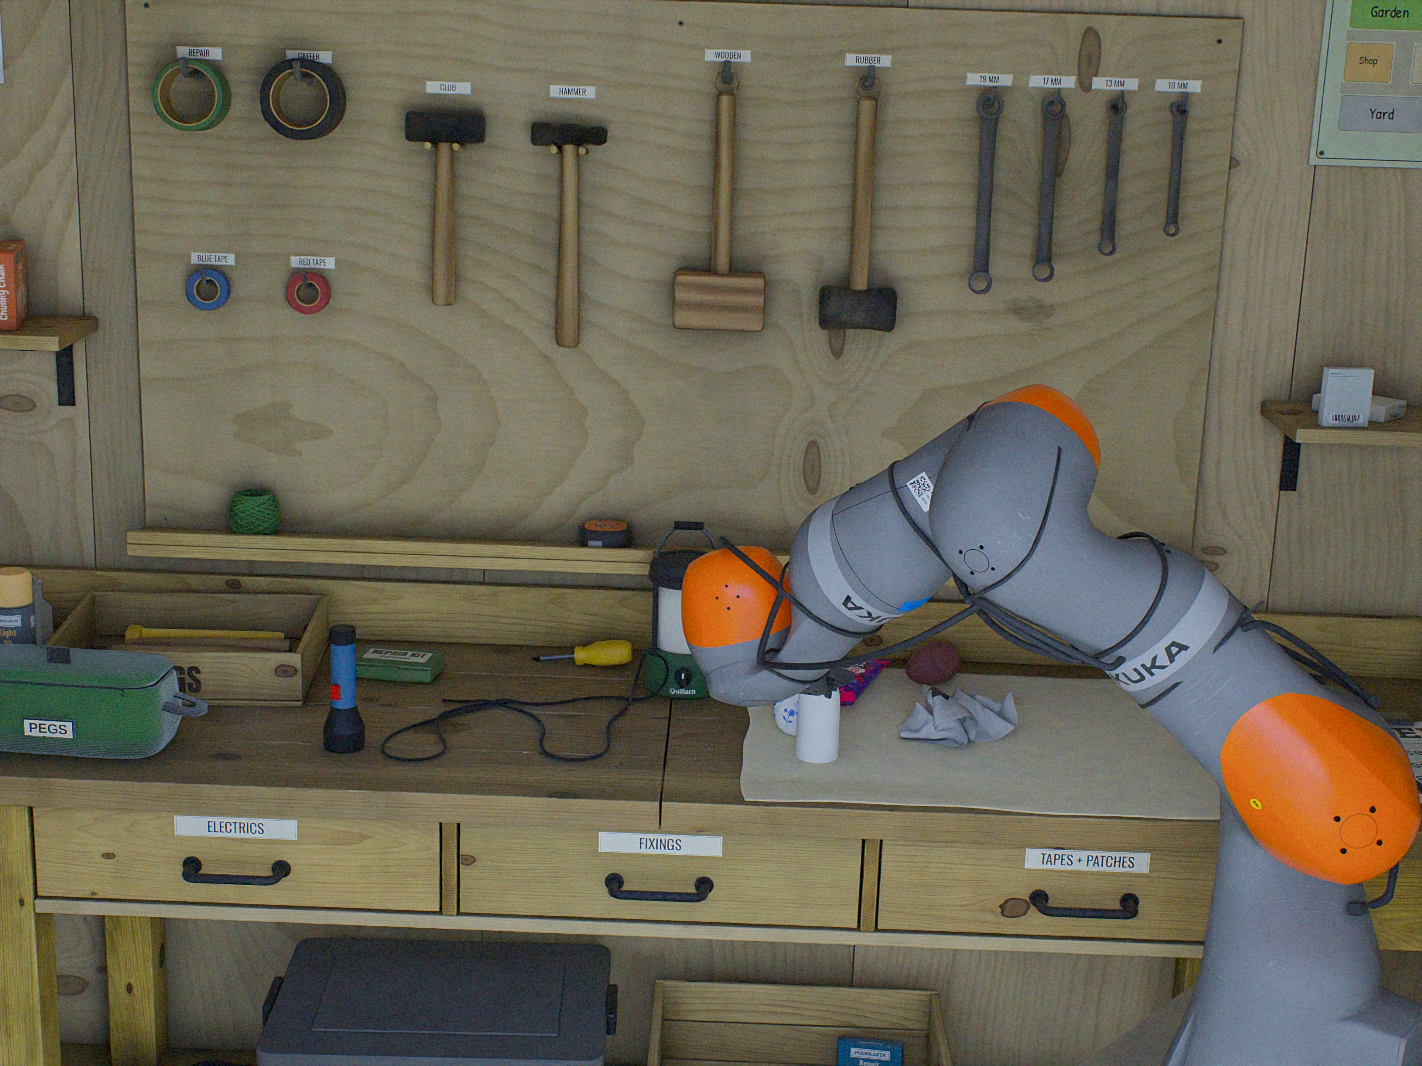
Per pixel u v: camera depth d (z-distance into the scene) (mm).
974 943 2467
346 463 2884
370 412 2863
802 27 2713
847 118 2743
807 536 1988
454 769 2472
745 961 3086
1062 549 1785
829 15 2708
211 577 2924
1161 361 2819
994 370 2827
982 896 2455
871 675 2786
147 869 2471
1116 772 2531
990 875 2447
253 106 2757
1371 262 2790
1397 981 3070
